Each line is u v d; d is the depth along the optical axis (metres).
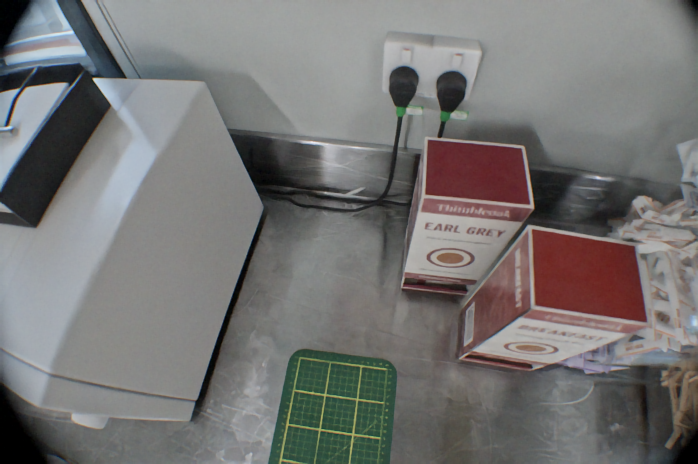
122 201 0.332
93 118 0.382
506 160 0.387
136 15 0.434
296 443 0.485
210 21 0.433
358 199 0.700
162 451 0.477
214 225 0.502
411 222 0.491
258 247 0.655
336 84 0.494
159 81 0.431
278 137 0.597
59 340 0.260
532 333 0.362
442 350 0.553
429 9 0.379
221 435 0.492
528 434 0.483
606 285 0.308
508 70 0.427
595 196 0.581
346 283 0.615
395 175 0.629
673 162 0.493
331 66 0.469
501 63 0.421
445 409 0.507
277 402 0.517
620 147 0.494
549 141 0.514
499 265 0.419
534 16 0.361
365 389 0.523
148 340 0.379
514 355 0.462
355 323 0.578
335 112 0.541
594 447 0.466
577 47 0.380
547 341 0.378
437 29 0.398
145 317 0.370
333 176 0.664
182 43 0.468
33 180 0.309
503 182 0.371
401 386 0.526
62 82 0.375
